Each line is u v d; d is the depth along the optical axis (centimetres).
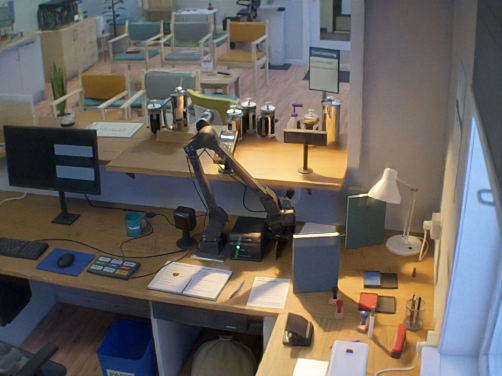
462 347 179.9
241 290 255.5
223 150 259.7
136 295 255.6
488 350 170.6
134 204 328.7
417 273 262.7
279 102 727.0
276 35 863.5
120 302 362.0
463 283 170.7
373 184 290.8
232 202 313.8
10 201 335.0
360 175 290.5
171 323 300.6
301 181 268.5
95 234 299.9
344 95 749.5
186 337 324.7
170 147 307.8
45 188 299.1
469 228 163.2
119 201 330.9
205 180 266.9
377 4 254.9
